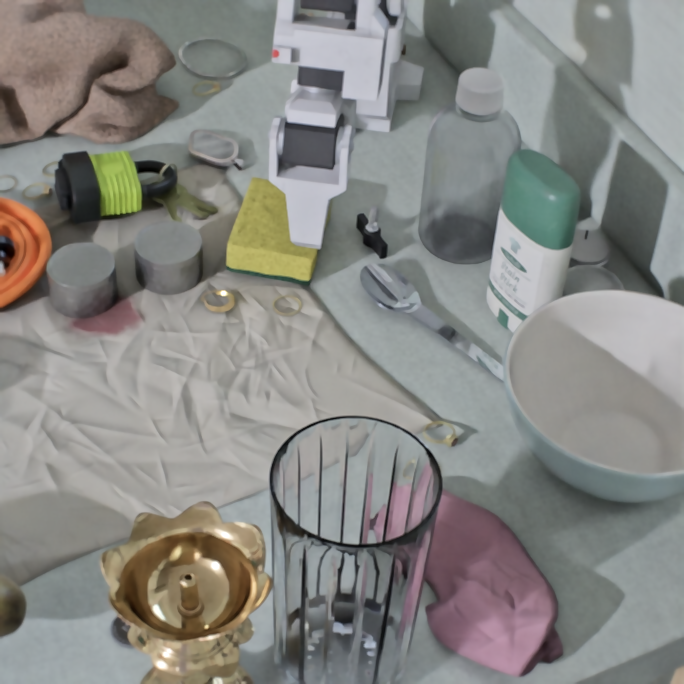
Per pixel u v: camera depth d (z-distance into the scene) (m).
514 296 0.879
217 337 0.882
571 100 0.970
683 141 0.887
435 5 1.123
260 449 0.815
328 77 0.745
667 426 0.826
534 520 0.786
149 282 0.904
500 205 0.868
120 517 0.773
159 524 0.629
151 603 0.622
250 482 0.796
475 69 0.879
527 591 0.725
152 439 0.817
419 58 1.134
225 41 1.131
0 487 0.784
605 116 0.937
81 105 1.009
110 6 1.177
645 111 0.918
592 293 0.827
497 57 1.052
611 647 0.724
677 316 0.824
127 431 0.820
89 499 0.781
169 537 0.631
